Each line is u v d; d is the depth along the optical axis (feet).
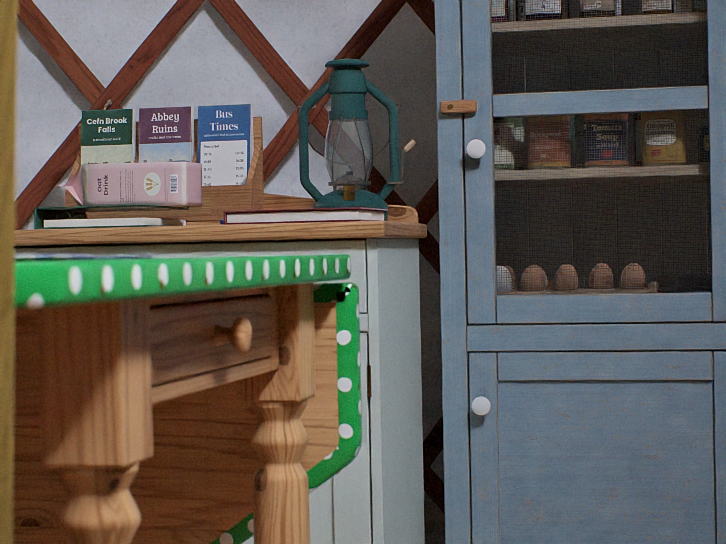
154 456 6.197
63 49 10.196
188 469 6.168
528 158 9.080
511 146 9.097
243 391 5.724
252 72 10.717
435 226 11.015
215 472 6.144
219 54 10.657
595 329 8.963
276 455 5.728
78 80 10.231
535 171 9.168
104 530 4.035
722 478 8.825
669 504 8.916
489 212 9.085
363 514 8.260
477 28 9.083
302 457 6.067
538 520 9.078
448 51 9.118
